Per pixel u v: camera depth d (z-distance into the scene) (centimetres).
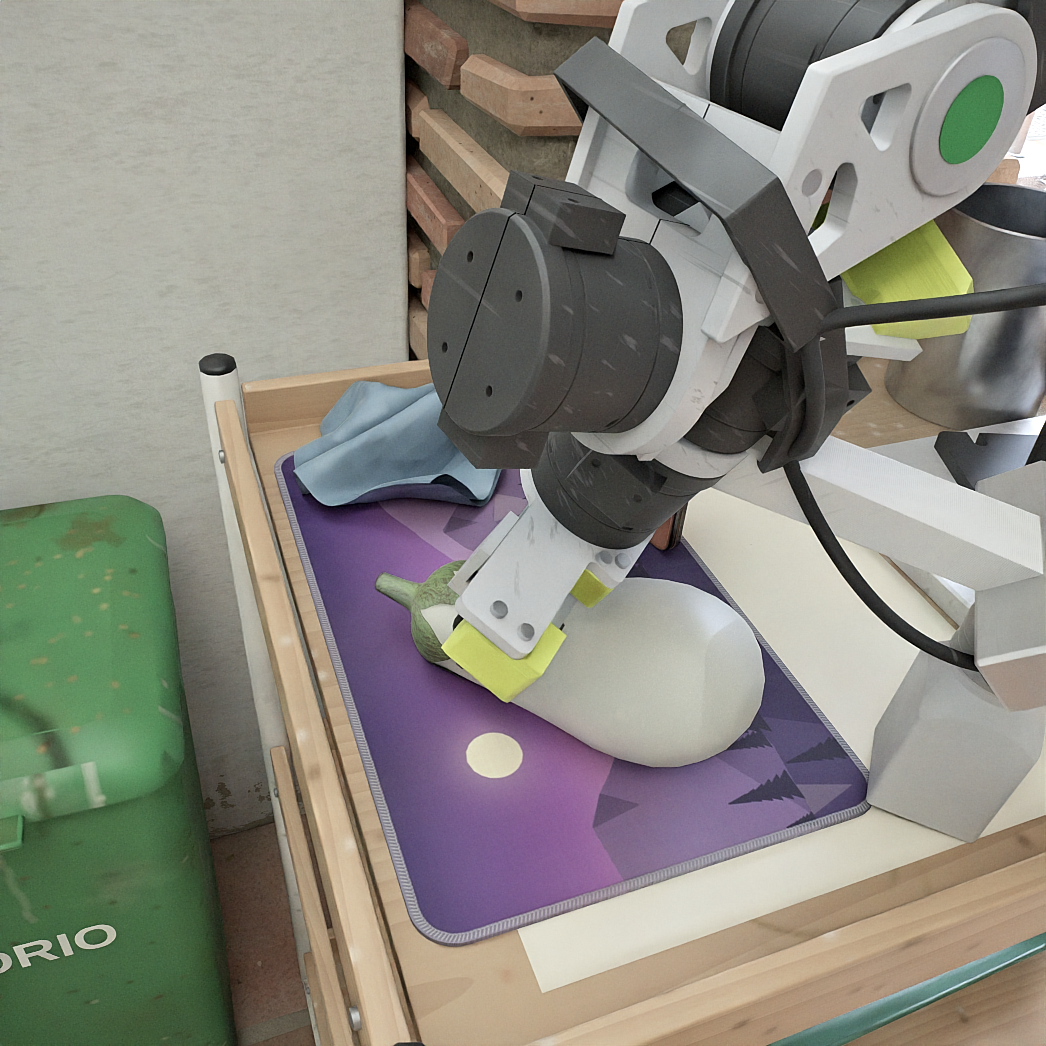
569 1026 32.6
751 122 22.8
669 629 36.5
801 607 50.1
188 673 108.2
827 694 45.3
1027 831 39.9
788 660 46.9
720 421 28.6
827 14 23.6
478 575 30.6
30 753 62.1
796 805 39.9
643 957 34.6
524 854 37.3
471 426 25.0
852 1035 61.9
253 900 121.0
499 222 23.6
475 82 64.2
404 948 34.4
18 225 74.8
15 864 66.2
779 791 40.4
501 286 23.7
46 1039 81.6
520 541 32.2
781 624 48.9
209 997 87.3
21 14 66.9
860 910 36.6
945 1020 65.5
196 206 78.7
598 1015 32.9
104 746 63.0
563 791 39.7
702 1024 30.3
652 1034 29.6
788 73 24.3
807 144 21.3
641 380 24.7
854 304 27.4
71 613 71.9
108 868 69.8
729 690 36.1
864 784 40.9
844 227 23.4
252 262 83.1
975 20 21.7
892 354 27.6
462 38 69.5
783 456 29.4
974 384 62.8
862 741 43.2
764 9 25.0
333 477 52.7
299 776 40.2
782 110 24.9
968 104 22.8
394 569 50.1
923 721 36.4
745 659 36.8
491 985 33.5
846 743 42.6
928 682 36.9
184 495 94.4
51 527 79.7
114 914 73.5
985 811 37.7
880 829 39.5
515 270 23.2
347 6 73.9
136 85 72.0
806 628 48.8
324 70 76.0
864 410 66.6
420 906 35.4
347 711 42.4
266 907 120.3
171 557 98.2
